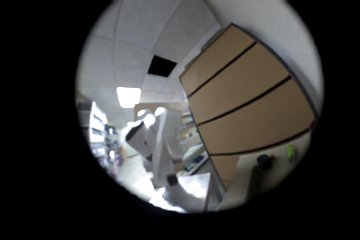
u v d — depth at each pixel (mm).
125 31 538
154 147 133
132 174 1054
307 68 174
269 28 277
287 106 264
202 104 680
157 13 564
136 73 1164
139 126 196
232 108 495
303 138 125
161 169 89
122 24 454
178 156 79
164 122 118
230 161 432
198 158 1512
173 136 122
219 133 537
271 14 188
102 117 1102
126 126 3853
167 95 2495
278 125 283
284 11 118
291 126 229
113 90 1137
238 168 229
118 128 3337
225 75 551
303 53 160
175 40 997
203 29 990
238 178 171
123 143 3059
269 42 374
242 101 453
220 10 569
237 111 469
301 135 174
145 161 274
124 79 1108
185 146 1568
